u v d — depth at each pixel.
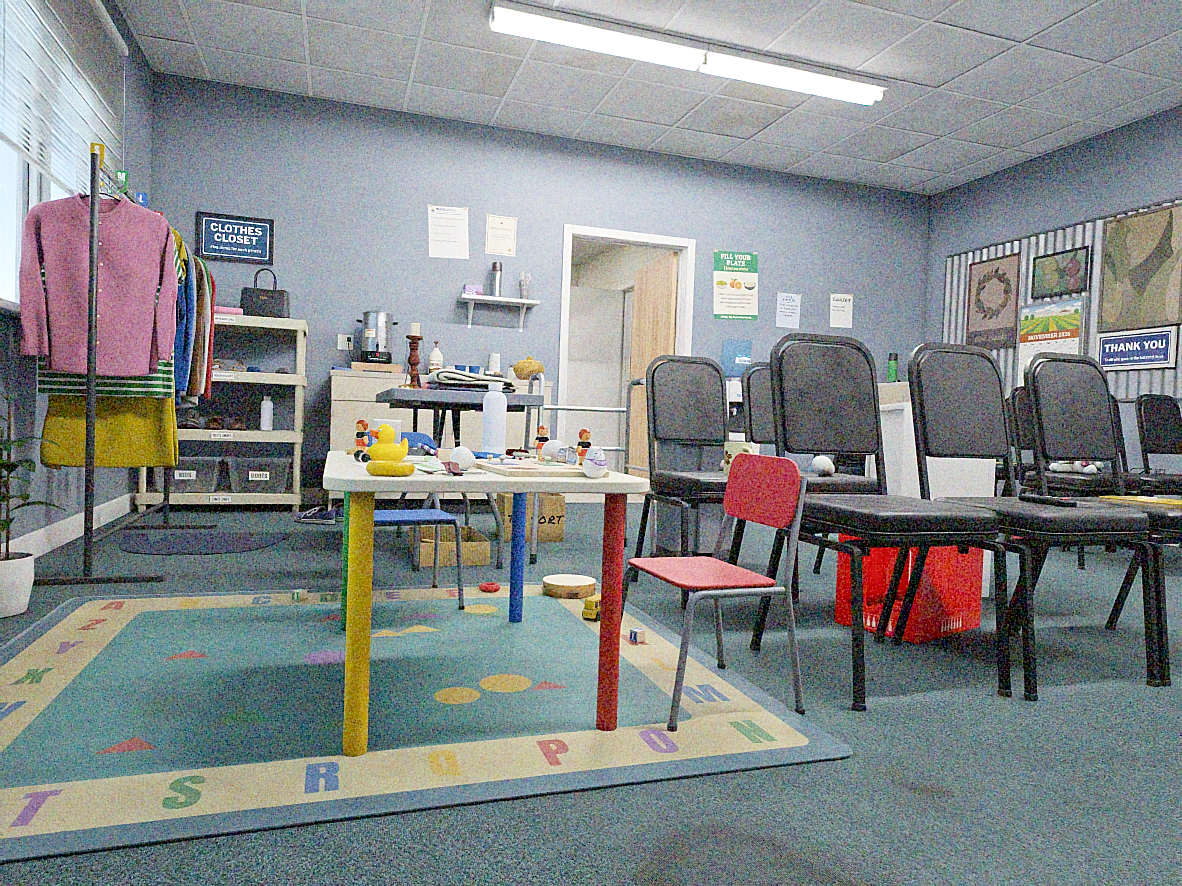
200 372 3.506
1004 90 4.720
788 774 1.434
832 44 4.232
